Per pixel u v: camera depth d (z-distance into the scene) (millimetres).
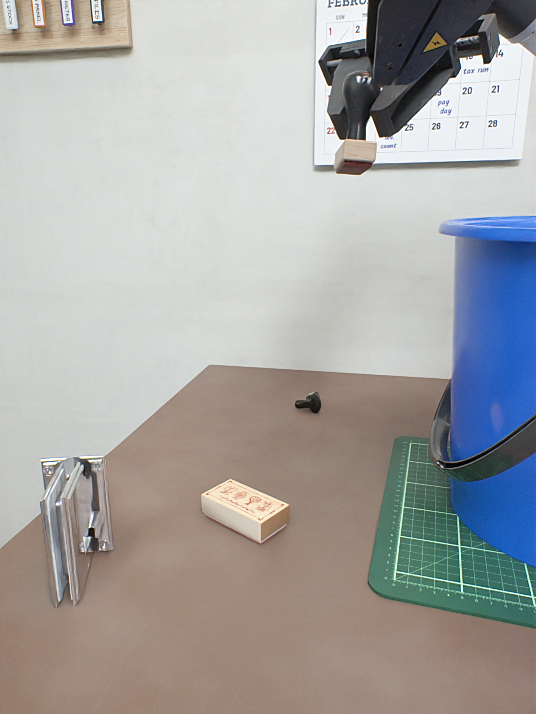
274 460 644
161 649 379
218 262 964
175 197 951
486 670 362
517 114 797
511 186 833
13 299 1075
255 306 970
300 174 895
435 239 876
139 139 938
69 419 1120
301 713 332
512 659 370
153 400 1066
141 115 927
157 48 893
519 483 444
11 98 969
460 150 824
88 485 461
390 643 383
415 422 749
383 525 512
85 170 974
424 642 384
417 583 436
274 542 493
